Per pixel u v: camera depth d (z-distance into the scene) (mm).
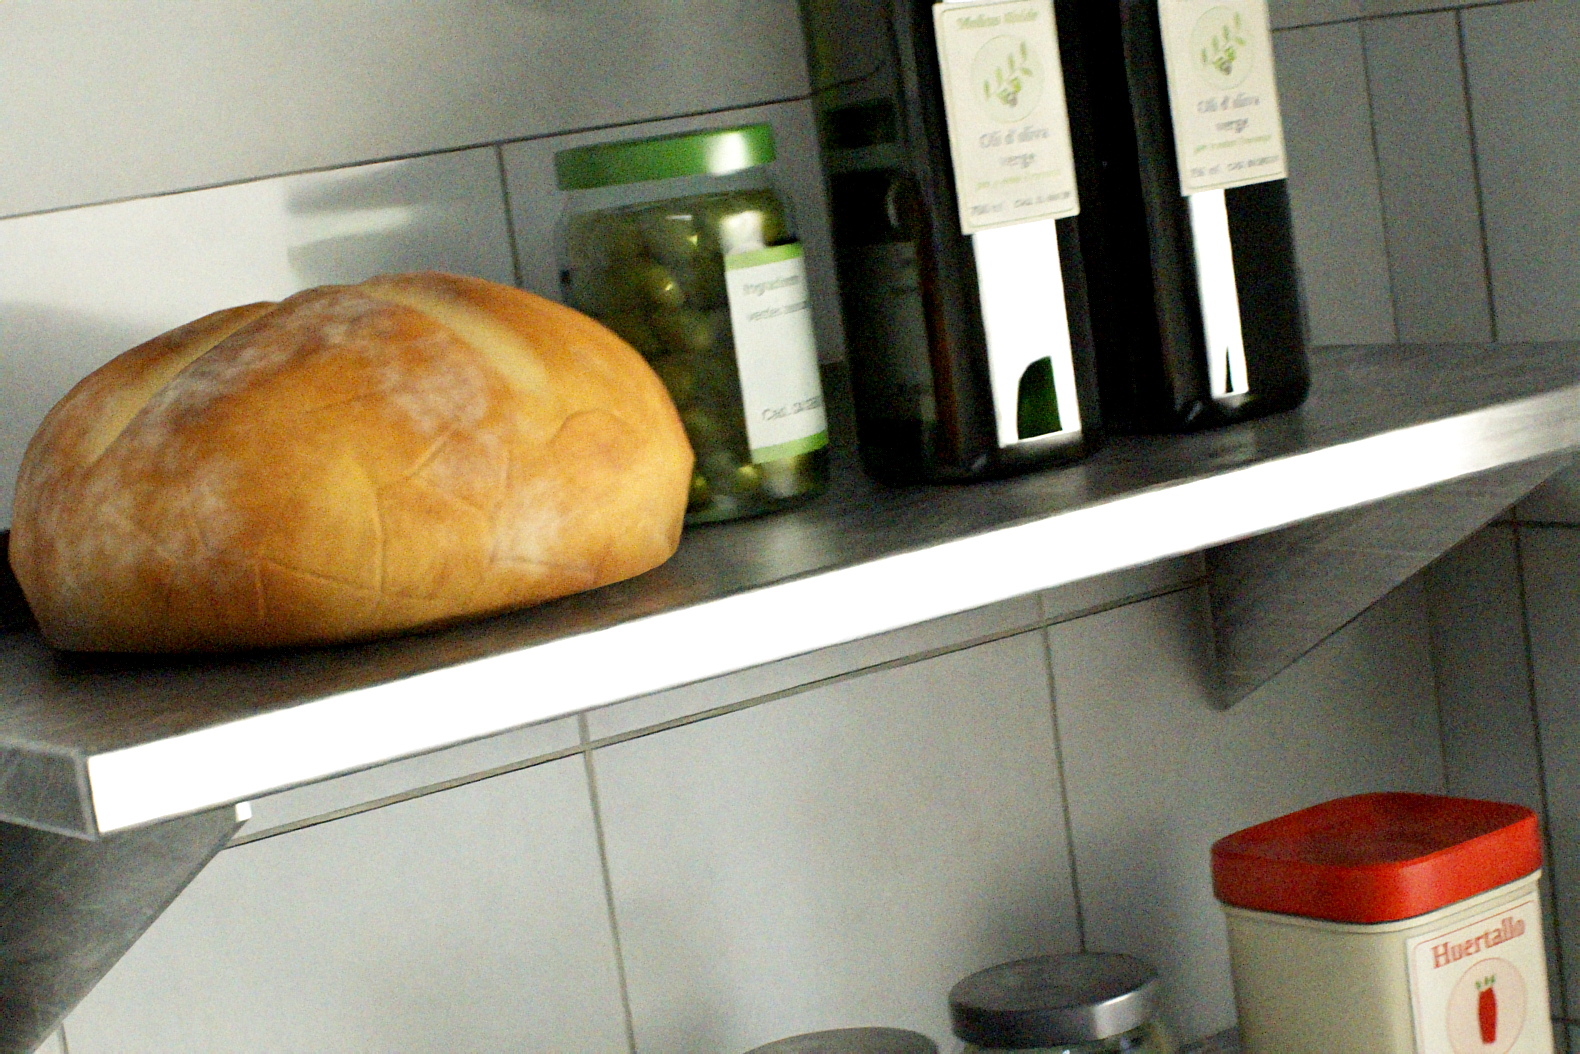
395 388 885
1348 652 1367
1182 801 1316
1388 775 1383
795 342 1052
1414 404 1104
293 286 1084
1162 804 1310
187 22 1058
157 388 916
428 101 1110
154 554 878
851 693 1220
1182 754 1315
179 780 817
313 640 890
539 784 1144
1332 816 1230
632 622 893
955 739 1249
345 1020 1104
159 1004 1064
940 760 1245
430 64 1110
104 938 951
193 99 1060
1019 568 969
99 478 891
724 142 1035
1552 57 1287
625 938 1167
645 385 938
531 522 886
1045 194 1057
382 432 877
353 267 1096
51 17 1031
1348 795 1369
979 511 995
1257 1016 1201
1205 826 1324
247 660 904
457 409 885
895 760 1233
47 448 918
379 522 871
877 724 1227
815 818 1213
